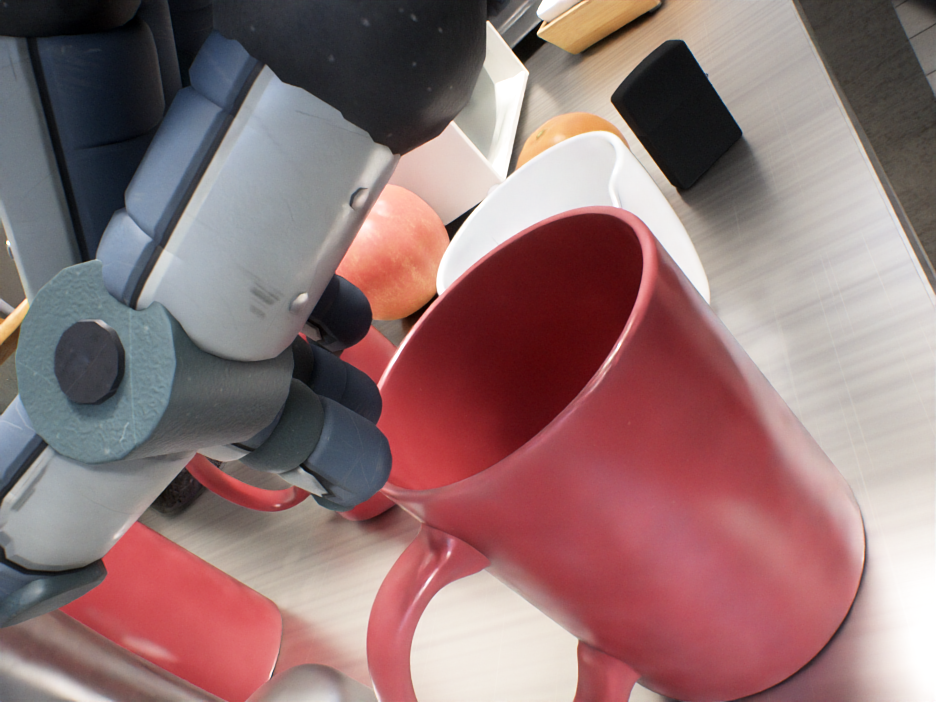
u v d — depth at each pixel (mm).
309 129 55
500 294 196
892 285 222
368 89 54
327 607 316
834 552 164
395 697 141
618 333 201
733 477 143
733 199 308
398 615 142
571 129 352
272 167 55
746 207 298
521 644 229
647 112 317
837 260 244
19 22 58
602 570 143
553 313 200
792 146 304
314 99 54
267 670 309
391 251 418
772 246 271
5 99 61
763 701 169
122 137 66
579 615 157
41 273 71
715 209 312
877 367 206
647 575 144
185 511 517
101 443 58
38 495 62
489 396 205
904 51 915
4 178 66
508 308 199
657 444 132
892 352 206
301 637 314
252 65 54
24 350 61
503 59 608
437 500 135
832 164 278
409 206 432
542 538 137
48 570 66
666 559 142
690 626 154
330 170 57
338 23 51
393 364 187
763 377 164
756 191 300
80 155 65
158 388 56
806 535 157
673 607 150
